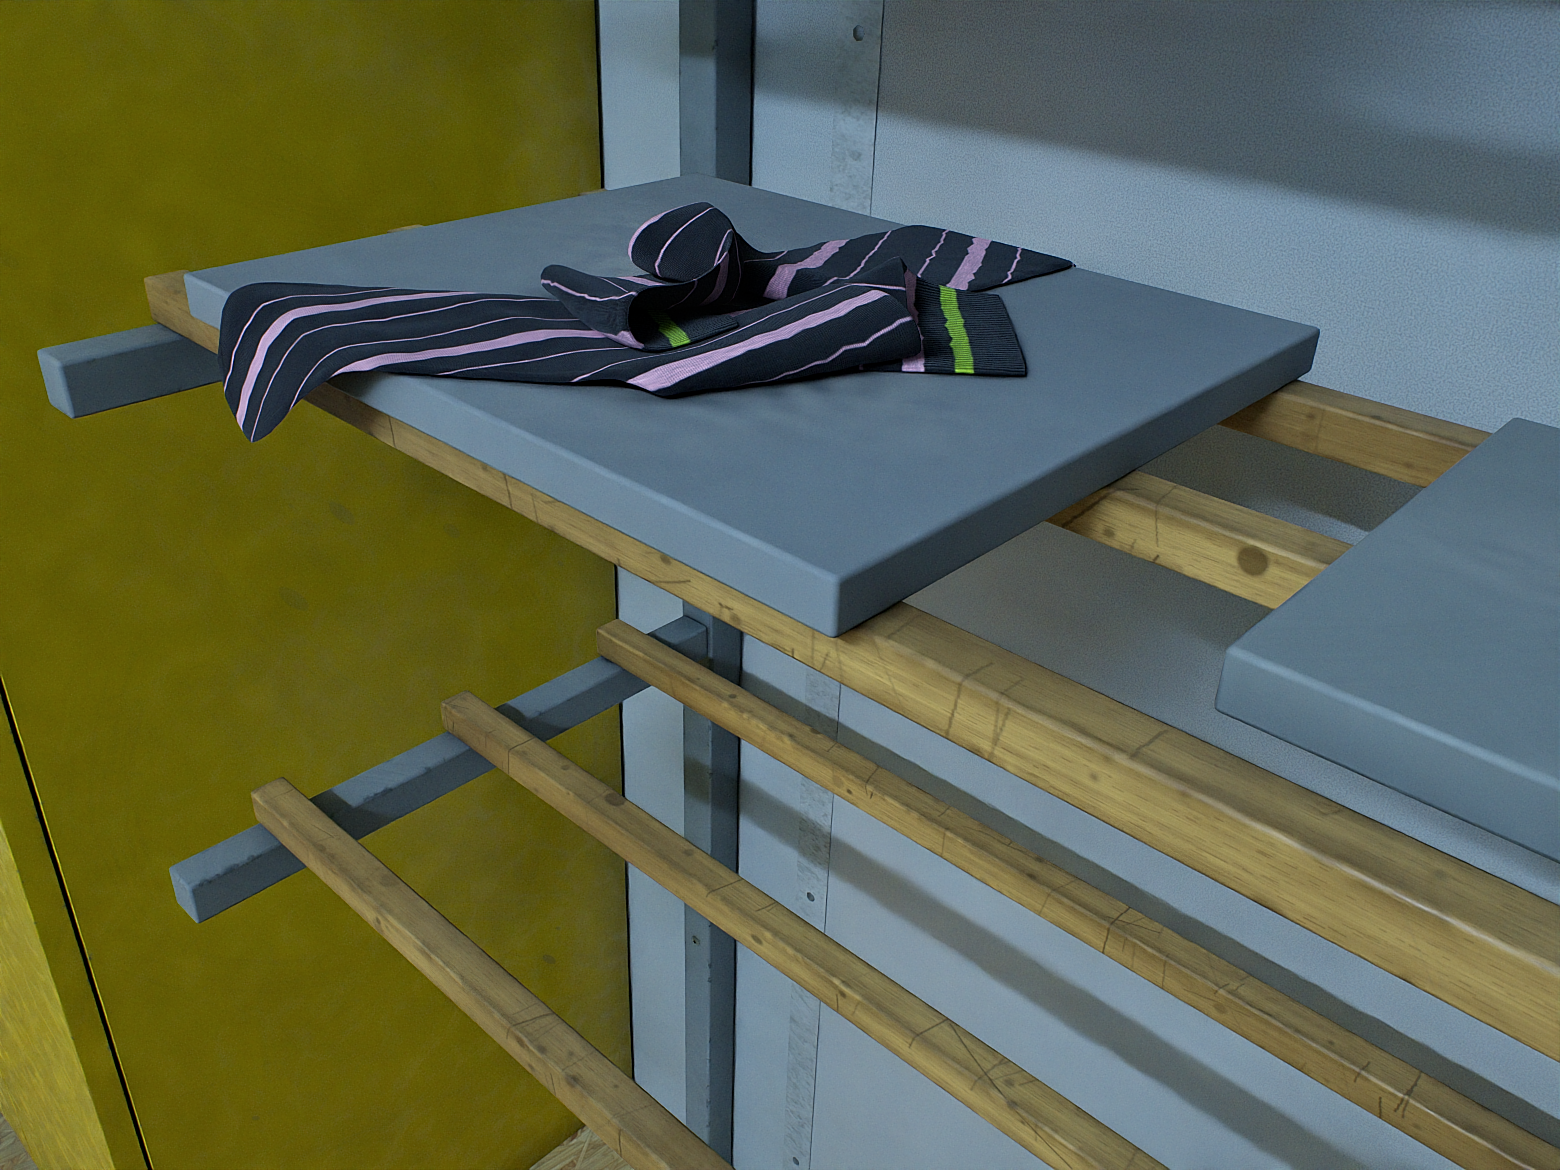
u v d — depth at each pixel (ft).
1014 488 1.202
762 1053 3.645
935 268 1.775
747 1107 3.804
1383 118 1.747
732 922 2.112
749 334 1.403
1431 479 1.506
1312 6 1.760
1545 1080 2.056
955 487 1.194
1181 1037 2.551
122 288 2.194
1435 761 0.887
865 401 1.371
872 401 1.372
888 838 2.956
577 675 2.783
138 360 1.821
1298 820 0.888
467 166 2.593
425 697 3.004
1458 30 1.652
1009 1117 1.797
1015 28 2.069
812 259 1.759
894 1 2.204
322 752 2.844
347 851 2.189
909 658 1.061
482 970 1.969
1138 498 1.326
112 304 2.191
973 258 1.826
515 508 1.393
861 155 2.354
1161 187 1.992
